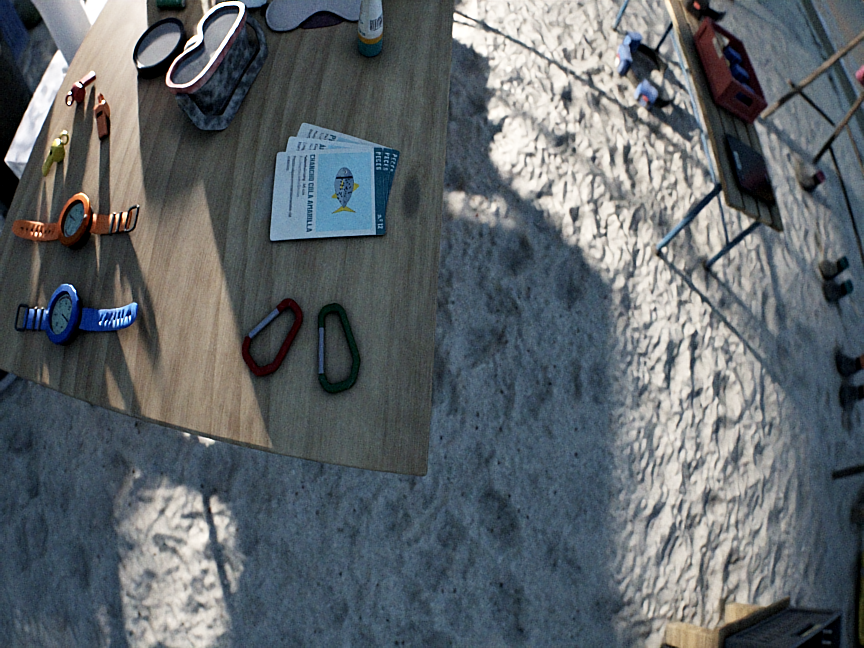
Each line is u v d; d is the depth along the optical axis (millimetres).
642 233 1529
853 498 1434
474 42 1648
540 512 1154
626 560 1154
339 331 440
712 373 1419
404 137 527
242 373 406
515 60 1663
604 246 1467
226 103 494
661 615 1118
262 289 435
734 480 1309
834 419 1540
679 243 1564
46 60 1243
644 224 1546
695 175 1722
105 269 398
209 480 998
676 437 1309
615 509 1196
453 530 1096
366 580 1015
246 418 394
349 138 510
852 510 1394
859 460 1520
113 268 401
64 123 435
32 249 376
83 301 381
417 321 460
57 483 860
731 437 1358
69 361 358
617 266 1454
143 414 368
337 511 1052
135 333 389
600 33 1878
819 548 1305
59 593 767
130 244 414
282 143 491
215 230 442
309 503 1043
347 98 529
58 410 920
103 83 467
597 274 1425
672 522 1217
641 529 1192
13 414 860
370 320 450
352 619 977
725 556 1215
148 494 941
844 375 1650
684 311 1469
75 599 782
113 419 968
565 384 1282
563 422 1245
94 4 708
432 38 593
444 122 546
